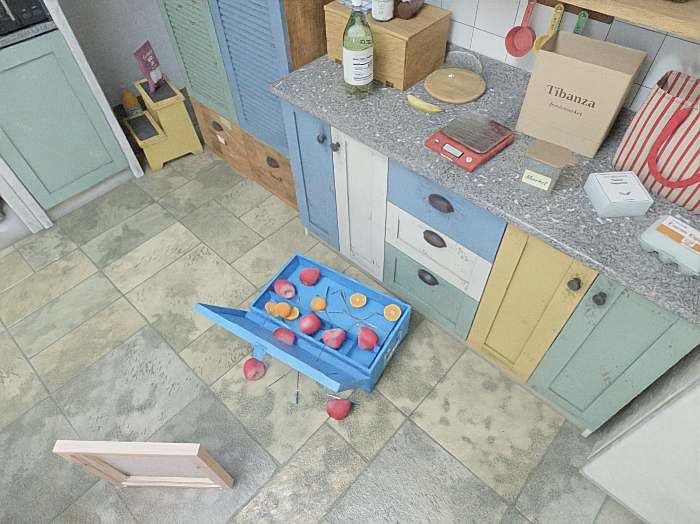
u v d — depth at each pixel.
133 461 1.488
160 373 1.948
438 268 1.716
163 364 1.974
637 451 1.324
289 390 1.887
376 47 1.597
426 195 1.511
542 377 1.669
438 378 1.906
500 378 1.900
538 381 1.701
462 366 1.938
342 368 1.765
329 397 1.865
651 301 1.148
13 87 2.047
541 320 1.483
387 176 1.598
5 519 1.609
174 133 2.698
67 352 2.021
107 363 1.983
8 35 1.957
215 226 2.487
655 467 1.310
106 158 2.545
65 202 2.525
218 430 1.790
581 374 1.518
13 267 2.336
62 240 2.447
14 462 1.730
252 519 1.592
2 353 2.024
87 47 2.672
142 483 1.644
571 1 1.154
